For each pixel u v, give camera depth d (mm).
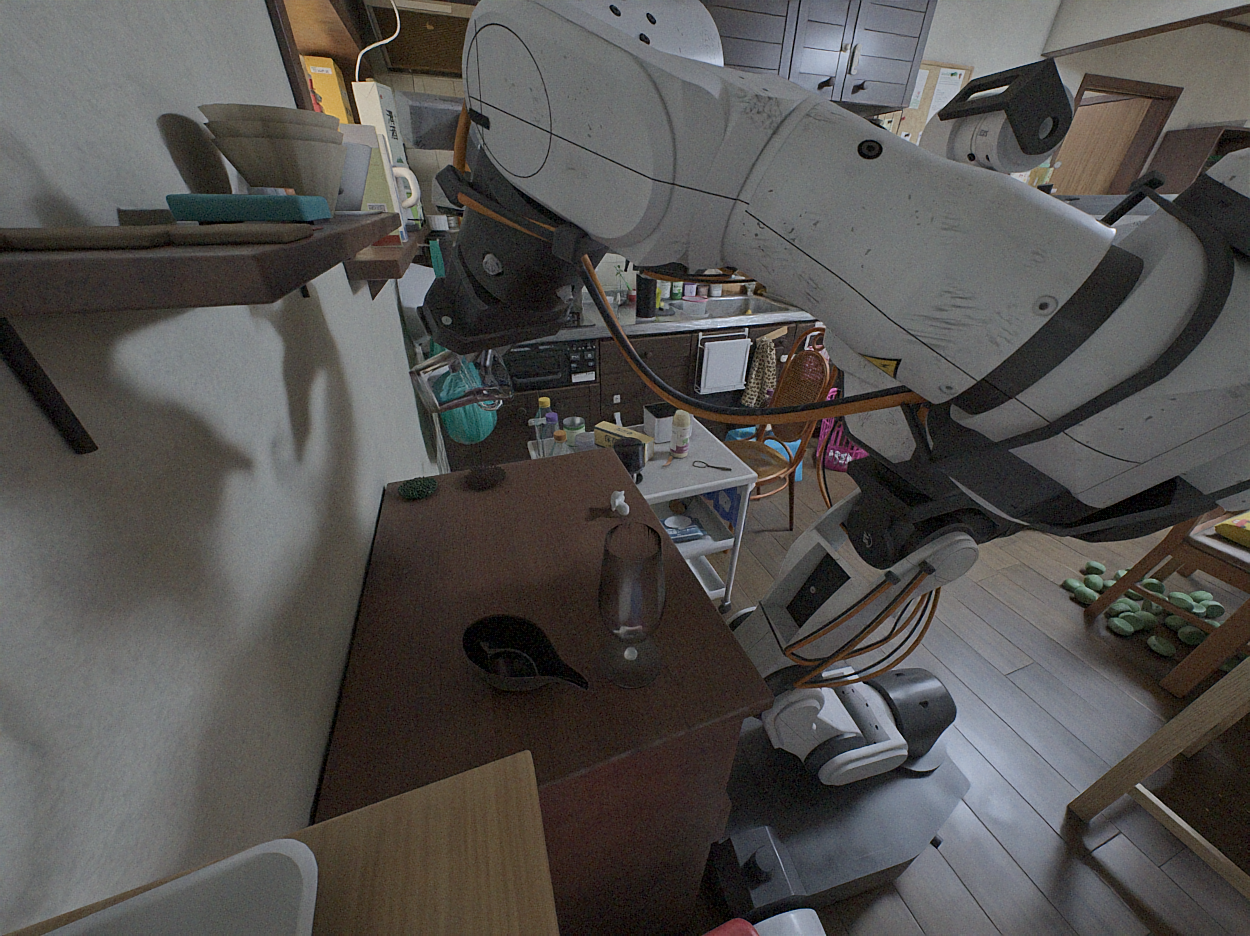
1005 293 134
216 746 289
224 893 132
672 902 761
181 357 321
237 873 133
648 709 464
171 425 299
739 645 532
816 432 2860
